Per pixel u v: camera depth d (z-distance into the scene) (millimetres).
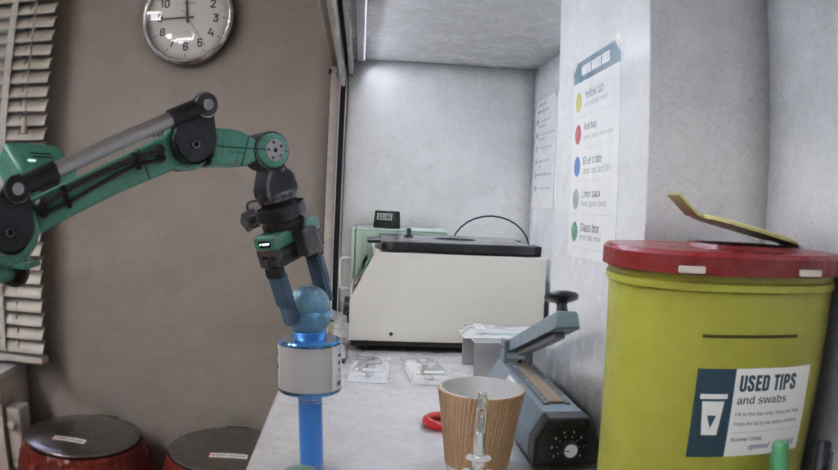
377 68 1914
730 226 632
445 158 1942
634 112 788
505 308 1467
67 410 1939
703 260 560
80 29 1881
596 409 873
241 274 1961
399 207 1940
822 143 649
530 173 1963
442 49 1729
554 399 884
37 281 1833
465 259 1455
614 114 854
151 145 632
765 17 751
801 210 689
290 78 1941
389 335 1451
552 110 1750
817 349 581
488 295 1463
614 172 851
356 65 1909
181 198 1935
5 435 1739
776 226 740
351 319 1443
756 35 751
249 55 1928
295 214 734
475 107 1941
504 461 780
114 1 1885
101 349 1939
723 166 756
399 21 1459
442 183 1945
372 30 1552
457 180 1948
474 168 1950
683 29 744
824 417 616
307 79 1945
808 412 589
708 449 575
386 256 1442
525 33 1508
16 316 1839
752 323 564
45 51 1800
